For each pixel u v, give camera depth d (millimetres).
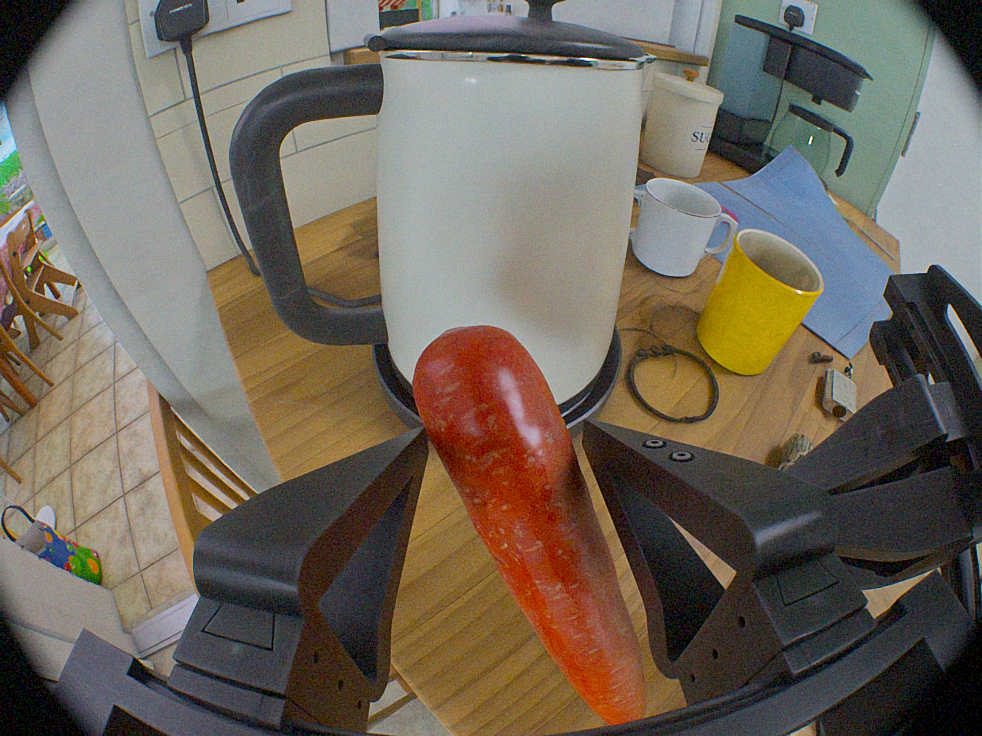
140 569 852
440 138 129
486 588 193
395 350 234
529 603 100
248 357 292
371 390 276
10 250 1042
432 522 217
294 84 121
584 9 507
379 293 344
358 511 66
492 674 162
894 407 68
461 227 151
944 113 580
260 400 266
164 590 828
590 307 191
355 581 78
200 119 253
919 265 986
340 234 410
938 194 779
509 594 191
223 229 357
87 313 1648
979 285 735
